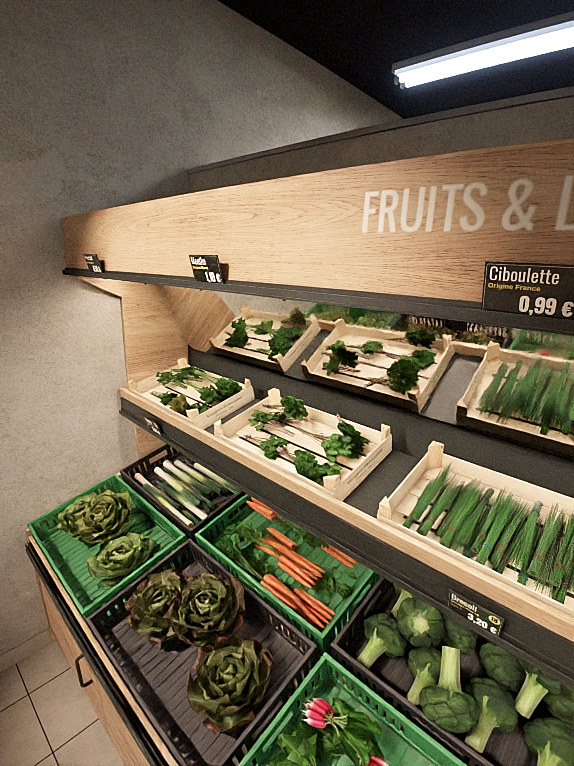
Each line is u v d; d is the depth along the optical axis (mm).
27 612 1675
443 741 816
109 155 1504
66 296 1514
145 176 1630
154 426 1529
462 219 483
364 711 944
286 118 2117
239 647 1052
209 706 942
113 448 1816
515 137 897
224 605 1052
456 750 797
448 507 946
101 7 1350
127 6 1411
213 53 1714
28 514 1591
